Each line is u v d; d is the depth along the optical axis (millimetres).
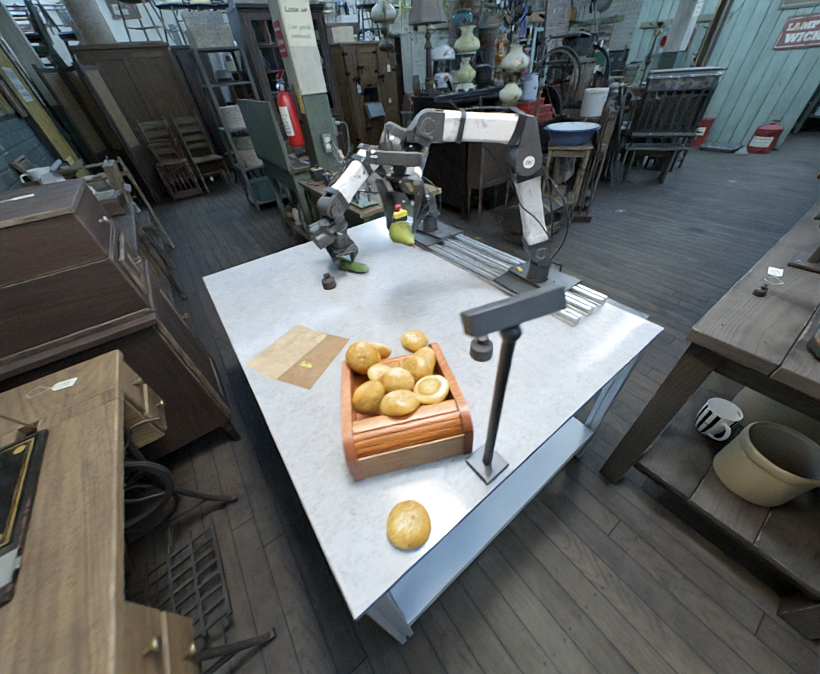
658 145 3695
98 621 456
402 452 564
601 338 841
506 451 619
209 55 4525
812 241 1015
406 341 842
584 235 2894
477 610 984
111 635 444
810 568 840
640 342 820
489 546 1110
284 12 1722
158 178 4634
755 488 929
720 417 1059
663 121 3439
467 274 1135
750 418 1121
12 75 3030
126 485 931
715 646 892
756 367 683
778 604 948
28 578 503
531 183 789
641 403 1508
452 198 3354
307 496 580
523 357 807
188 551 1162
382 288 1103
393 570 486
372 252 1321
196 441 1515
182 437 1298
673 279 2268
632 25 6568
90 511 577
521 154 732
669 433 1155
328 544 519
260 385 796
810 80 4037
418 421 571
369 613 517
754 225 2817
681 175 3980
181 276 2819
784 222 2822
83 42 4449
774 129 4254
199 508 1276
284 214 3211
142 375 1086
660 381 1598
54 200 863
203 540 1186
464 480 582
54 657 430
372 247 1357
